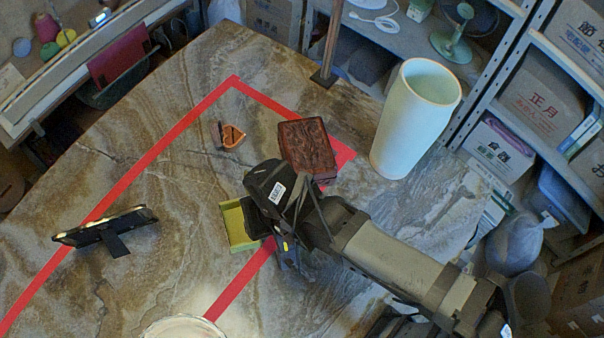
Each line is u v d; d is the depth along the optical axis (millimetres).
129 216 756
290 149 850
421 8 1482
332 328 793
